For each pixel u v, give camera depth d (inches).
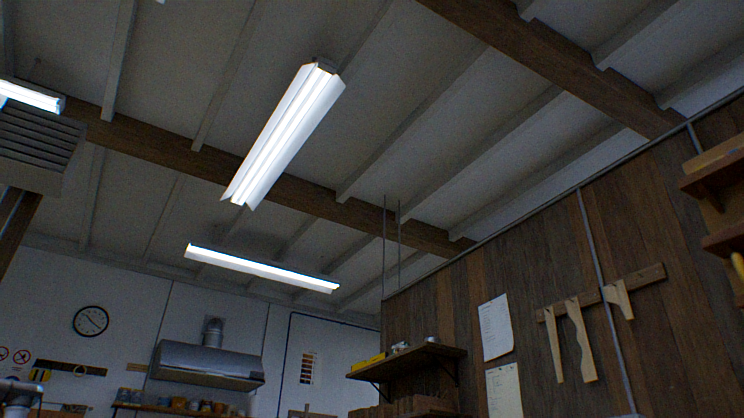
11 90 104.35
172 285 200.37
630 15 97.59
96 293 184.67
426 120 119.26
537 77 111.92
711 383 59.09
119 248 192.19
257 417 194.70
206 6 98.73
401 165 141.43
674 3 90.59
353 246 184.07
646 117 110.92
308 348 220.11
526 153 135.14
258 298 216.83
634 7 96.06
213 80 115.66
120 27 99.04
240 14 100.08
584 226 82.96
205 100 121.38
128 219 172.64
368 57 108.49
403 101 119.64
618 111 109.57
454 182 140.57
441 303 111.55
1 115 97.36
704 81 106.33
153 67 112.80
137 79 116.11
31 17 102.21
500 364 89.98
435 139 131.28
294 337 218.99
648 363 66.43
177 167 132.48
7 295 169.55
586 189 85.04
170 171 147.35
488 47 100.32
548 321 81.78
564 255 84.79
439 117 124.04
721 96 115.16
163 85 117.51
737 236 55.89
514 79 112.63
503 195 152.08
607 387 70.50
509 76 111.91
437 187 144.12
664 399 63.22
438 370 105.09
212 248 166.72
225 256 169.44
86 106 122.06
